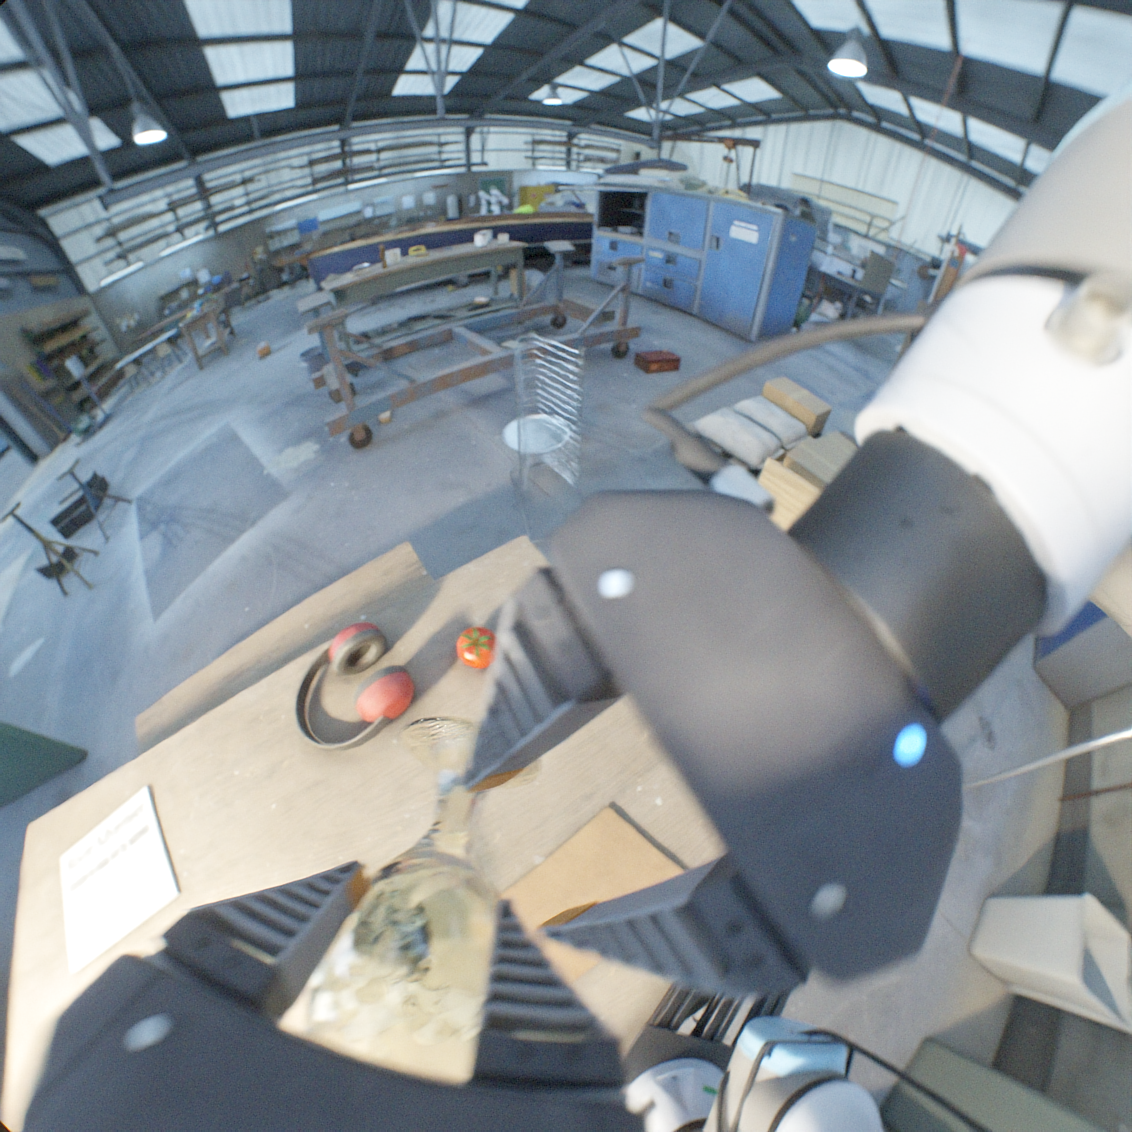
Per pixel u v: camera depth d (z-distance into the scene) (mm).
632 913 74
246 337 4262
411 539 1664
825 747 53
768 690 61
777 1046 120
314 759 444
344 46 2519
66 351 3128
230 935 56
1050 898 402
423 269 2408
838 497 59
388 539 1661
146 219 3539
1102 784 587
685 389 106
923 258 5877
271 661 811
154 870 259
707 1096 140
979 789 902
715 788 63
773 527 68
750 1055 125
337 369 1662
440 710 510
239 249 5951
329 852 365
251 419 2432
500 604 619
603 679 94
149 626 1266
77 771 730
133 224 3395
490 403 2360
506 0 2339
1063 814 684
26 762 548
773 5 1991
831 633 56
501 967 76
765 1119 77
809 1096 78
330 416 1842
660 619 78
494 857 393
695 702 70
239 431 2332
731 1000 244
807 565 62
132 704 1005
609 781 461
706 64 4122
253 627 1345
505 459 2005
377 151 6019
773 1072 105
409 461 1997
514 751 110
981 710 1125
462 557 1611
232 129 3331
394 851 383
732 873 65
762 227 2447
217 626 1325
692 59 4015
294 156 5028
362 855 372
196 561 1541
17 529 1684
